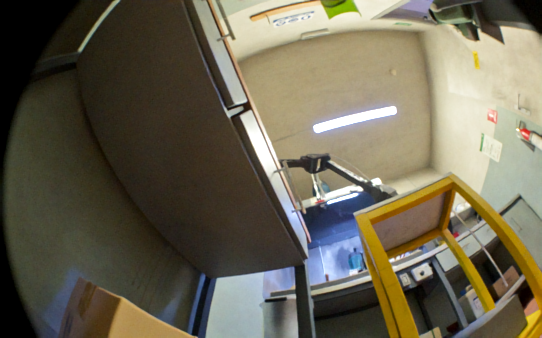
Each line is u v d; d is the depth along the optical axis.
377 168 2.572
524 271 0.103
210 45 0.201
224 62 0.258
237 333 0.678
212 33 0.212
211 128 0.283
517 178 0.708
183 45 0.178
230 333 0.633
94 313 0.052
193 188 0.356
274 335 0.554
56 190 0.119
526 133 0.412
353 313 1.335
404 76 1.699
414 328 0.198
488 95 0.705
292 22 0.900
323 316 1.354
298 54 1.598
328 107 2.019
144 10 0.090
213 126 0.281
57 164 0.120
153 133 0.269
